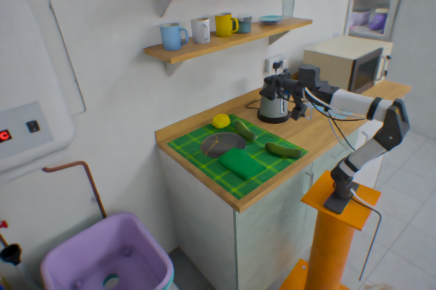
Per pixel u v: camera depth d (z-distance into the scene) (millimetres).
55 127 799
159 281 1208
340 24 2166
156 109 1378
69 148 897
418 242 1909
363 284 1689
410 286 1666
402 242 1915
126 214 1306
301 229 1601
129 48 1183
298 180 1344
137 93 1281
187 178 1325
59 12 979
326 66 1710
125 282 1233
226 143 1360
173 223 1763
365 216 1062
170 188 1560
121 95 1236
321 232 1214
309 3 1834
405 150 2770
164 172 1538
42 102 754
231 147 1328
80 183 1263
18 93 712
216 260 1431
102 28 1087
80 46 1061
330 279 1318
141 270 1277
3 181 806
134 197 1489
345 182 1108
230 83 1638
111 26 1105
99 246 1285
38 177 1136
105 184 1347
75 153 1198
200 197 1291
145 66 1259
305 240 1710
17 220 1144
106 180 1343
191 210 1439
